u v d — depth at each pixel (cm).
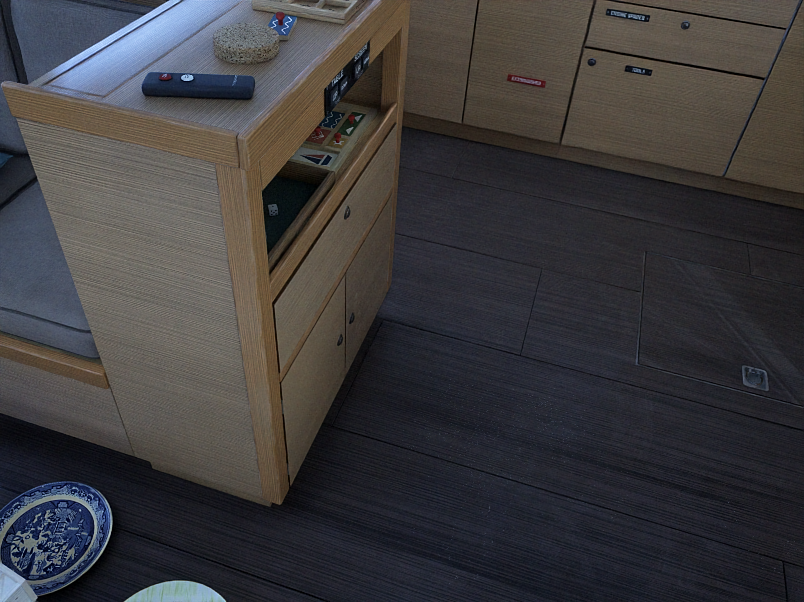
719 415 177.1
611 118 248.2
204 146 86.1
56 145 95.0
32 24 139.7
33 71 146.5
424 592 138.5
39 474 152.9
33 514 145.0
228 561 140.8
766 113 231.0
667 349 193.8
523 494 156.5
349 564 141.9
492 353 188.6
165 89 93.1
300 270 117.3
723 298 211.7
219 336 111.8
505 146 271.5
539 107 253.8
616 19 226.3
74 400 140.6
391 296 203.3
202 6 119.5
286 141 97.8
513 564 144.0
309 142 141.2
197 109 92.2
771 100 227.9
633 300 208.5
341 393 175.1
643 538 150.2
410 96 266.8
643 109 242.6
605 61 236.0
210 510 148.9
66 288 133.8
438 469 160.1
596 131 253.0
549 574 142.8
